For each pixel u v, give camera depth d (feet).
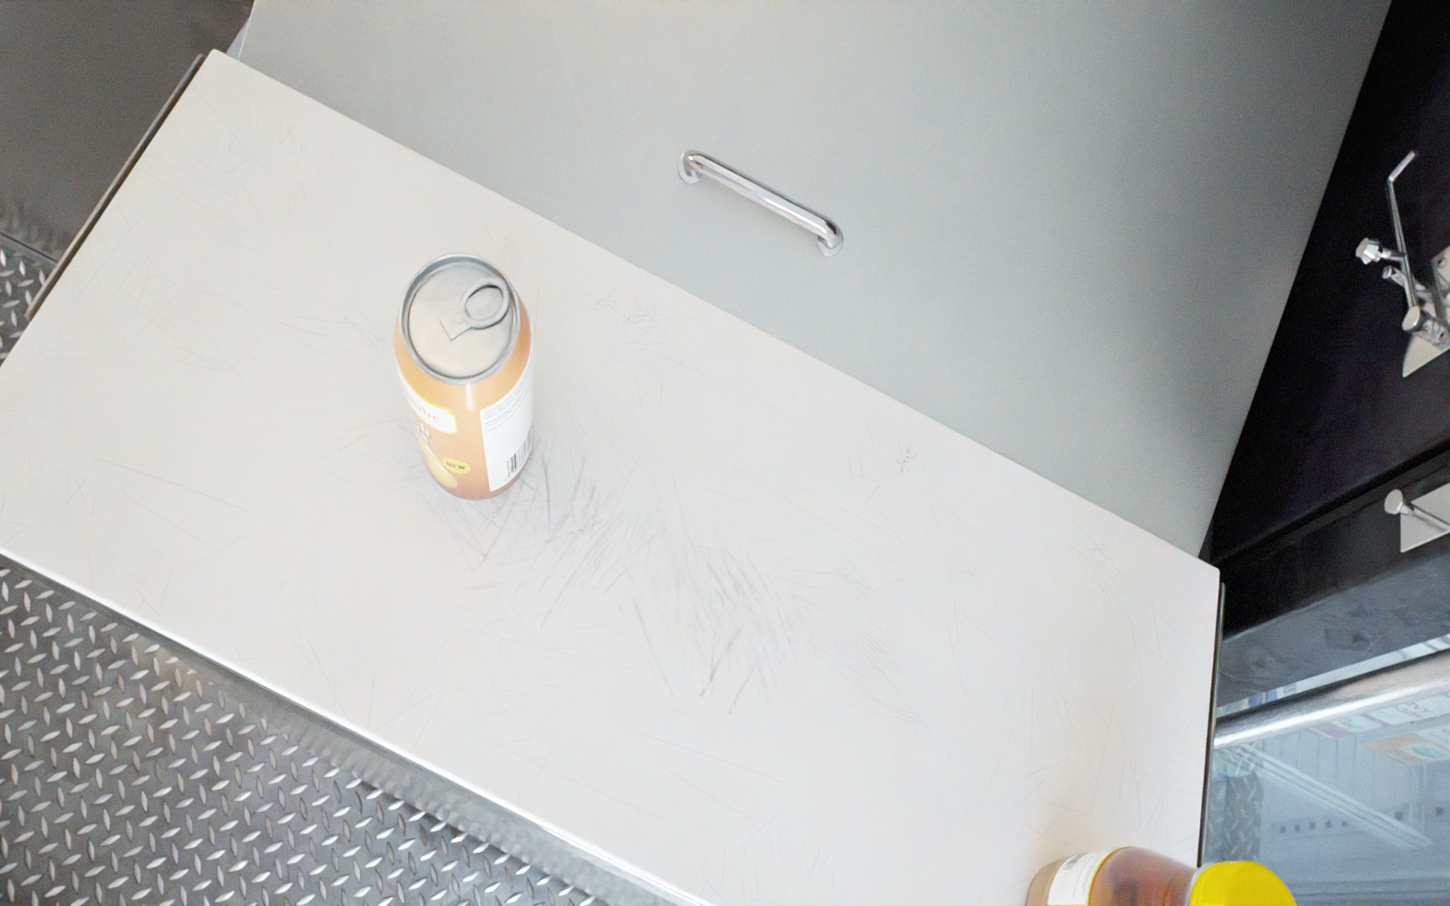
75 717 4.337
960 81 1.888
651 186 1.902
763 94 1.891
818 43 1.885
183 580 1.532
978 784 1.679
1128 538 1.910
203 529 1.565
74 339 1.627
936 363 1.921
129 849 4.206
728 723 1.629
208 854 4.259
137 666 4.458
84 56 3.216
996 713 1.730
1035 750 1.721
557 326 1.816
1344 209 2.062
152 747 4.357
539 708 1.576
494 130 1.896
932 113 1.892
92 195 4.095
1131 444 1.930
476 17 1.883
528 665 1.596
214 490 1.589
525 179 1.902
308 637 1.541
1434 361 1.656
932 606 1.776
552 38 1.885
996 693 1.743
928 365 1.922
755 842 1.572
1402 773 3.434
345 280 1.762
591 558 1.678
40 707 4.323
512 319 1.367
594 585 1.663
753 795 1.597
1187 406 1.925
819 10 1.881
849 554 1.778
